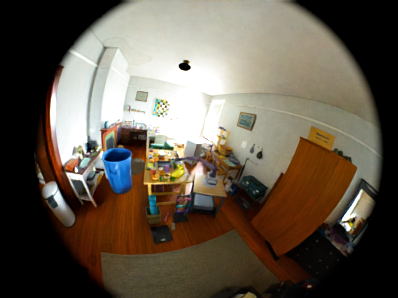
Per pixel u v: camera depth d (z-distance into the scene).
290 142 1.696
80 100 0.617
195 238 1.248
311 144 0.958
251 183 1.946
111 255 0.435
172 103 3.956
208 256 0.985
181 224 1.430
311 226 0.685
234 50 0.980
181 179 1.502
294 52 0.510
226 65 1.509
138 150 3.306
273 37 0.468
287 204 1.171
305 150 1.039
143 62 1.597
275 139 2.012
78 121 0.713
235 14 0.328
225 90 3.197
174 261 0.794
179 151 4.388
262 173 2.258
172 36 0.780
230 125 3.382
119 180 1.356
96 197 1.036
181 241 1.133
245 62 1.213
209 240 1.261
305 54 0.426
